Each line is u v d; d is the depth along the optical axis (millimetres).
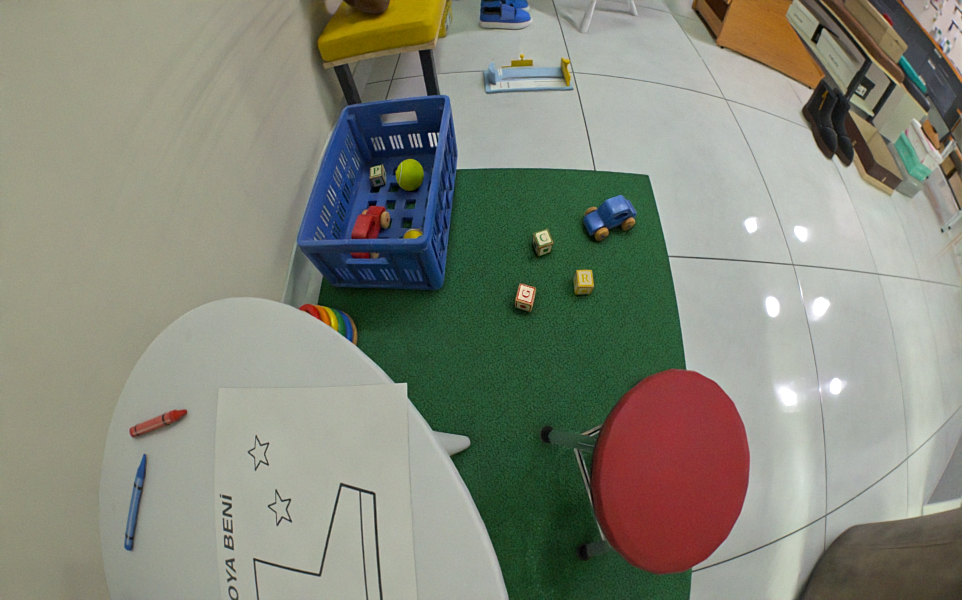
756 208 721
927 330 489
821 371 549
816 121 802
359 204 773
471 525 156
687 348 614
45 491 102
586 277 641
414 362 643
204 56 340
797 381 554
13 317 93
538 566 497
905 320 532
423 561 151
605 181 762
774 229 695
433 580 147
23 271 106
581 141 819
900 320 538
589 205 740
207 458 173
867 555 241
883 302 573
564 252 702
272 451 174
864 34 543
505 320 659
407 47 660
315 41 659
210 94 375
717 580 440
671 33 1041
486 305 673
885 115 739
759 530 458
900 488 357
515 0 1046
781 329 602
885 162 717
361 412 180
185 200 361
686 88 901
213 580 142
